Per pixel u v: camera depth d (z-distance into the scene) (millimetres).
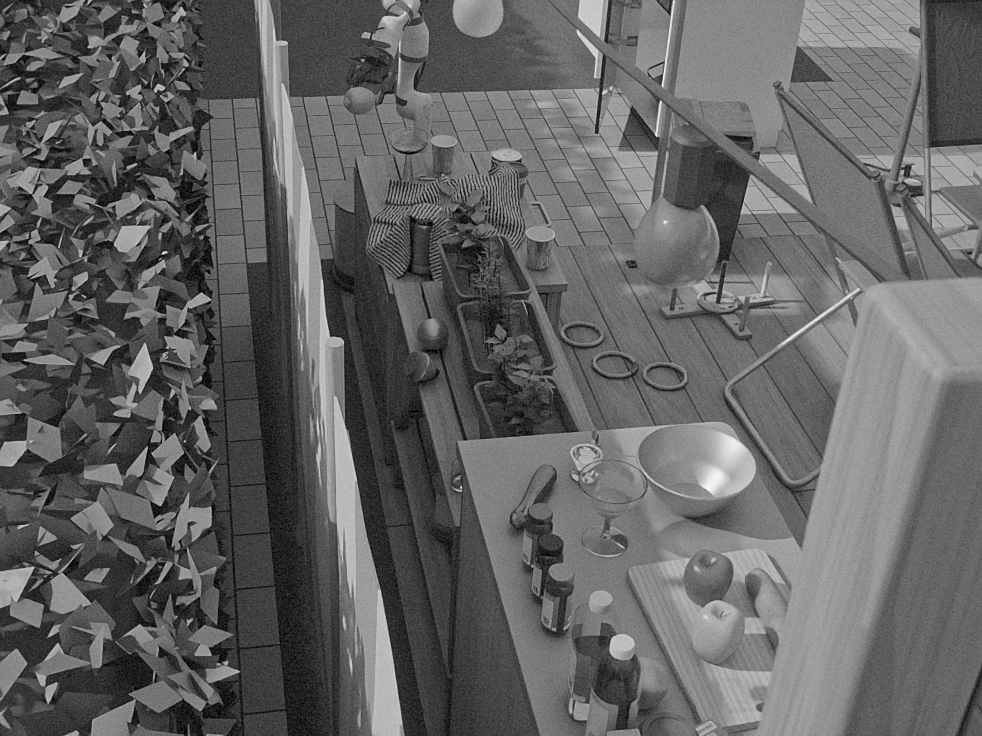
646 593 2108
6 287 2198
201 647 1616
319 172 5208
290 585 3333
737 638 1949
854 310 4081
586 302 4507
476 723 2481
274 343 4216
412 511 3278
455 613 2647
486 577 2275
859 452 361
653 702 1898
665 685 1904
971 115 4342
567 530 2244
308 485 2567
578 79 6101
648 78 699
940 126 4321
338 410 1831
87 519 1728
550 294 3520
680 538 2241
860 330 356
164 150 2587
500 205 3673
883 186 3163
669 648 2013
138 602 1671
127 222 2551
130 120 2866
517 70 6155
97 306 2265
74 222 2534
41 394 1965
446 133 5557
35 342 2198
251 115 5612
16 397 1904
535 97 5909
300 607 3272
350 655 1911
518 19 6704
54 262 2276
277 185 3153
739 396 4098
